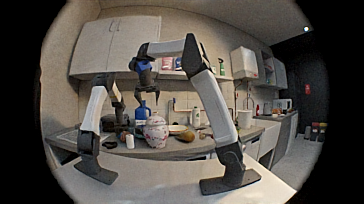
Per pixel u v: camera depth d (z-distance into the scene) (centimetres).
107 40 73.5
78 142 21.7
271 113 144.9
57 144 30.5
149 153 50.4
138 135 70.1
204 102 27.4
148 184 24.7
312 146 87.3
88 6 57.6
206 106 27.0
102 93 36.0
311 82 136.9
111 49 75.1
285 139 109.3
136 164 35.7
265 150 88.3
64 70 56.2
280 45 173.7
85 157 21.2
